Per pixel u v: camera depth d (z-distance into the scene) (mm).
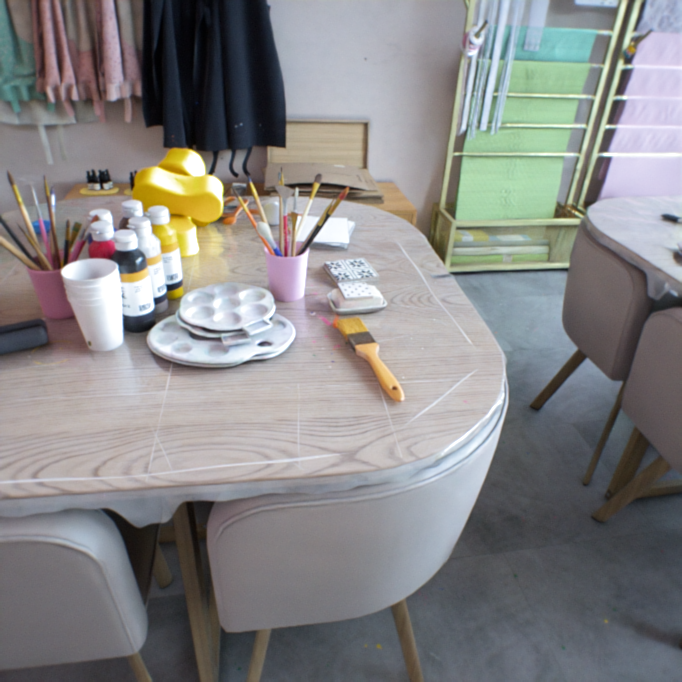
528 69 2602
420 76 2666
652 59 2697
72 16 2213
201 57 2373
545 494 1647
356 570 768
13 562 626
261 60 2419
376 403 778
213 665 1073
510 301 2699
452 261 2892
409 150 2848
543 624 1302
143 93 2386
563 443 1843
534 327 2494
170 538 1428
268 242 931
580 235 1533
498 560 1445
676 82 2771
